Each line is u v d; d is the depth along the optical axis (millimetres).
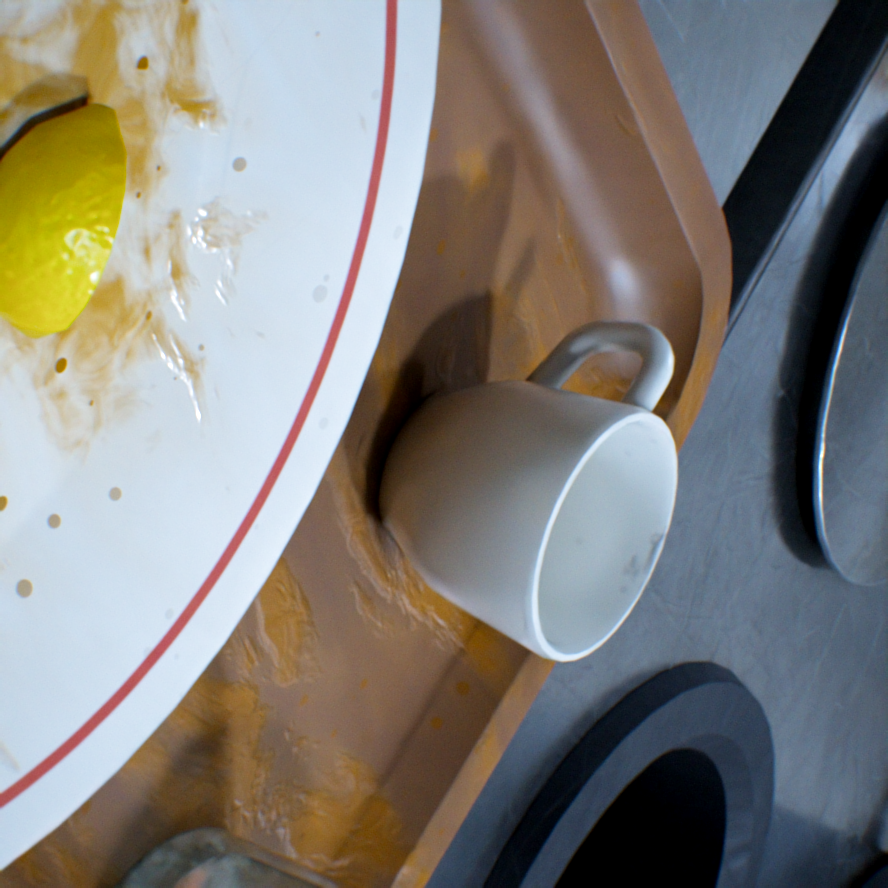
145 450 456
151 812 525
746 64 688
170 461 460
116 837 517
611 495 573
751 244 744
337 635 565
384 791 595
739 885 874
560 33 538
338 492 546
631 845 891
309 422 482
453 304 560
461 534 533
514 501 524
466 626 607
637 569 569
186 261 454
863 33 767
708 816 863
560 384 563
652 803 878
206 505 468
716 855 869
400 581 581
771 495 804
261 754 555
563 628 559
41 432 438
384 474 555
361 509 556
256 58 445
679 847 878
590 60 546
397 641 589
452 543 536
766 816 875
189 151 446
